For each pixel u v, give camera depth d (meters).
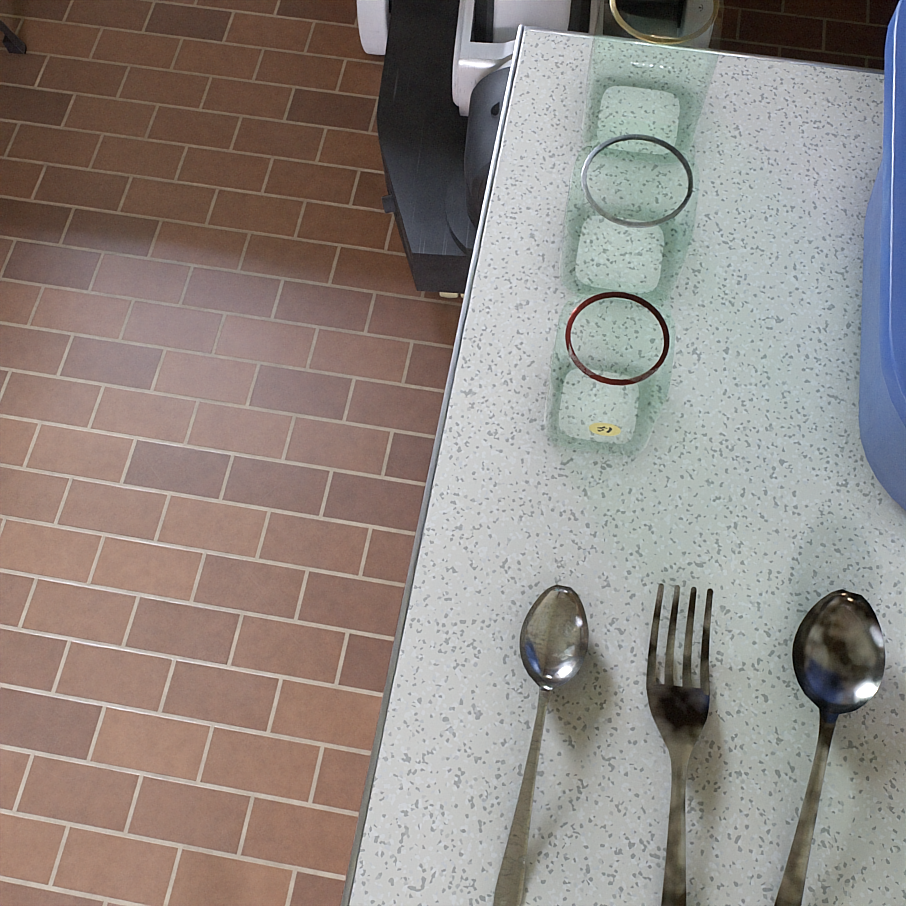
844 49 1.682
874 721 0.536
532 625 0.551
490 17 1.289
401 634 0.557
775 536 0.576
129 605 1.335
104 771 1.255
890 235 0.478
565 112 0.695
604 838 0.516
